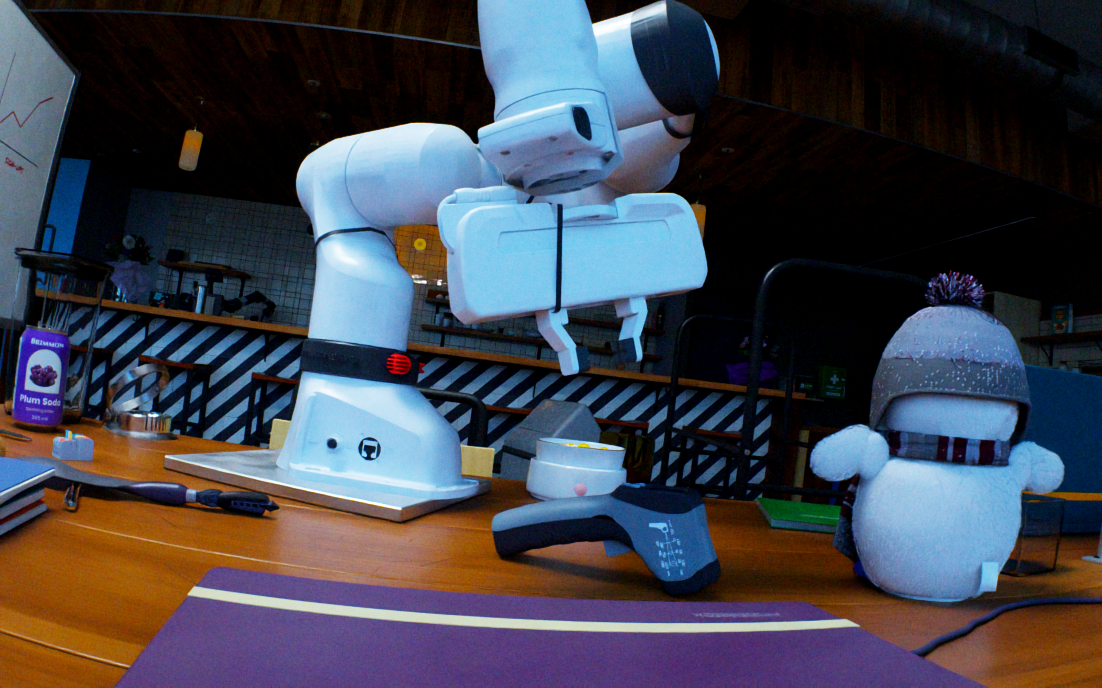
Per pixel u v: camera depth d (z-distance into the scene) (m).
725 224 6.224
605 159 0.511
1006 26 2.858
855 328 7.503
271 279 7.441
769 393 4.970
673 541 0.473
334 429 0.703
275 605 0.272
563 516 0.509
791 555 0.653
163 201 7.308
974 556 0.470
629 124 0.593
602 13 3.578
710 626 0.323
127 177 6.856
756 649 0.293
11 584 0.272
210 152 5.721
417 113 4.455
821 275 7.480
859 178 4.548
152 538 0.415
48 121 2.108
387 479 0.694
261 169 6.150
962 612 0.457
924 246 5.382
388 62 3.710
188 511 0.509
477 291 0.457
